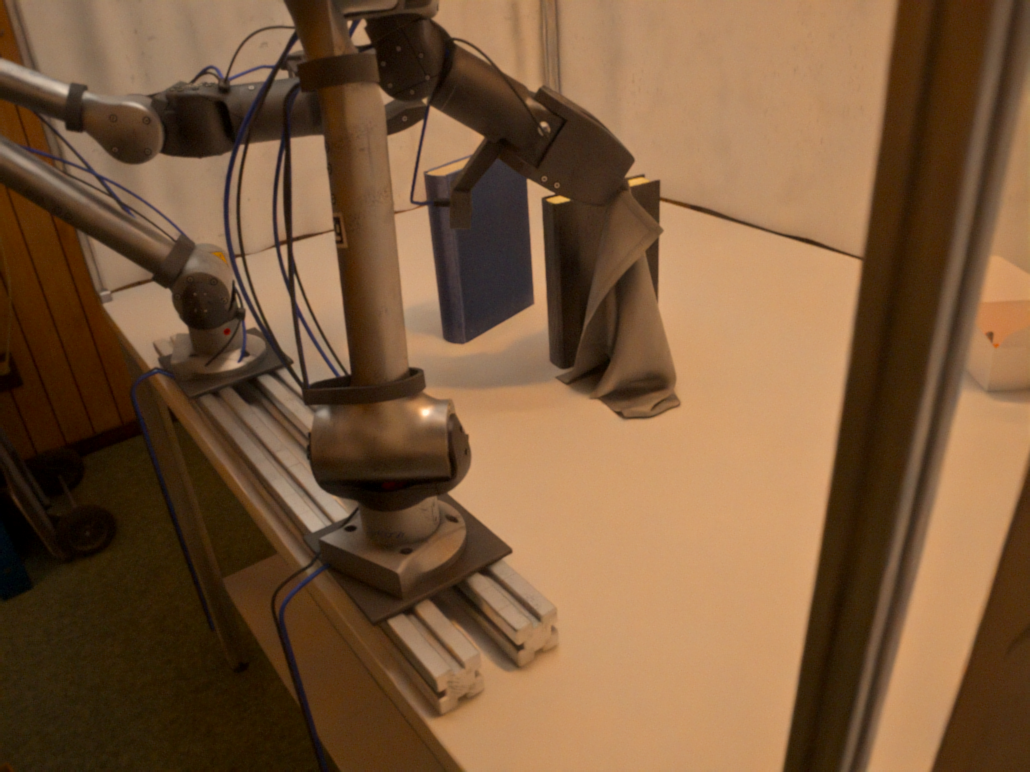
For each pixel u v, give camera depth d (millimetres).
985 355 933
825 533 219
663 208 1598
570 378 1036
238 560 2140
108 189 1042
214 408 953
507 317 1202
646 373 972
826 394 971
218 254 1009
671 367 982
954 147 156
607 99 1687
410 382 632
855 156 1277
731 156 1481
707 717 596
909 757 555
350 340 625
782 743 573
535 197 1710
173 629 1937
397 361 630
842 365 1028
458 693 614
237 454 910
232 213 1491
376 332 616
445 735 598
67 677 1822
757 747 572
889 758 556
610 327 1004
